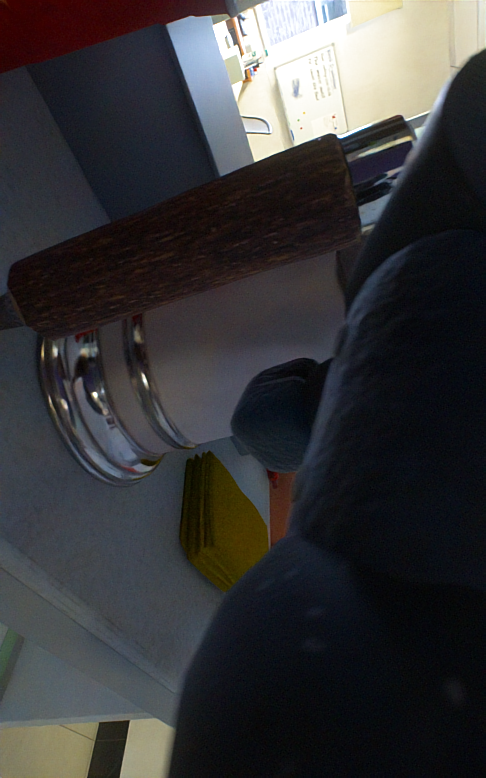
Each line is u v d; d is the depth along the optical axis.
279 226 0.107
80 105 0.228
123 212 0.265
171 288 0.121
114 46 0.211
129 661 0.193
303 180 0.103
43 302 0.125
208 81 0.290
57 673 0.381
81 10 0.141
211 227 0.110
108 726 1.288
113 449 0.188
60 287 0.123
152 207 0.118
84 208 0.242
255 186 0.106
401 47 4.586
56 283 0.122
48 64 0.216
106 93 0.224
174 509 0.259
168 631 0.220
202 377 0.172
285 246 0.111
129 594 0.196
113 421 0.182
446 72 4.712
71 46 0.157
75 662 0.195
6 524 0.141
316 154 0.103
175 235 0.112
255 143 5.196
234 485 0.317
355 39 4.554
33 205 0.197
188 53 0.242
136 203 0.261
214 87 0.312
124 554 0.200
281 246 0.111
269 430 0.065
